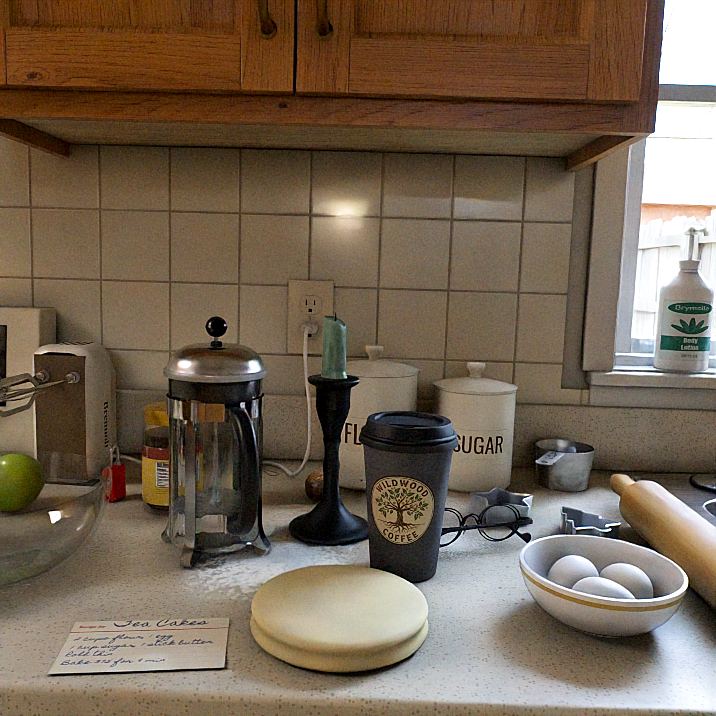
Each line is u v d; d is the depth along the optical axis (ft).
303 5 2.379
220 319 2.339
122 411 3.590
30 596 2.050
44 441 3.051
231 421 2.180
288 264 3.525
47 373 3.001
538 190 3.457
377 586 1.998
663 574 2.051
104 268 3.545
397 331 3.557
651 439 3.556
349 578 2.045
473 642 1.871
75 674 1.668
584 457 3.188
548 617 2.021
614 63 2.383
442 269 3.514
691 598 2.167
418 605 1.900
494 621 1.988
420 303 3.537
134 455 3.607
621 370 3.584
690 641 1.907
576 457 3.176
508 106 2.473
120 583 2.154
